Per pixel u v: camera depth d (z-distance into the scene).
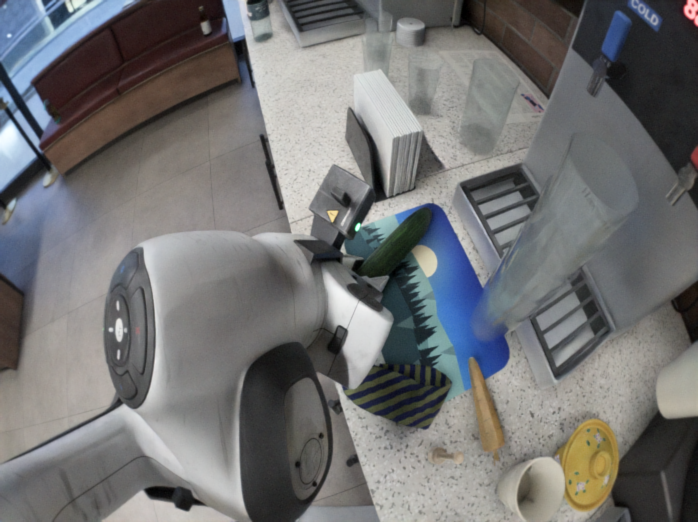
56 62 1.489
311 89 0.682
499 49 0.802
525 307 0.399
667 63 0.174
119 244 1.628
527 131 0.612
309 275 0.218
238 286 0.155
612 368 0.384
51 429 1.121
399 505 0.339
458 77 0.696
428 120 0.622
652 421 0.322
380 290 0.340
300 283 0.210
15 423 1.093
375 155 0.522
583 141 0.361
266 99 0.676
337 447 1.164
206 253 0.148
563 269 0.457
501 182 0.534
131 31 1.699
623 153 0.293
